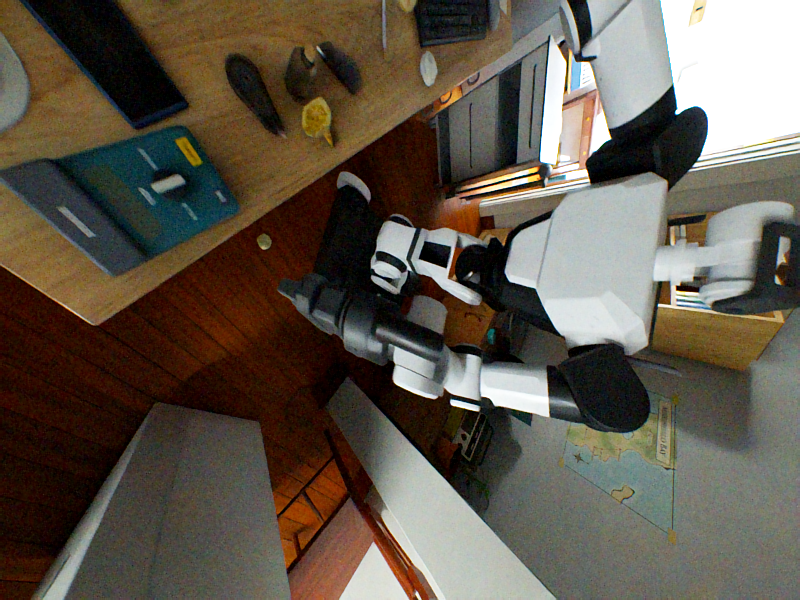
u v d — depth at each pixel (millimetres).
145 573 395
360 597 1130
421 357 265
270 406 1065
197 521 510
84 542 425
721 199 1277
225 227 333
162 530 461
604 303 337
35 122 216
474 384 477
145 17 254
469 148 1407
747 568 732
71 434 654
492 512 1114
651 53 330
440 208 1862
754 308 265
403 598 1056
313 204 1079
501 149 1326
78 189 217
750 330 931
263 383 1027
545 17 1333
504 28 879
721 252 292
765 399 952
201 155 282
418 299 313
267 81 345
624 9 316
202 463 645
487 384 470
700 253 308
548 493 1067
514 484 1147
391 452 791
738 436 920
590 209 384
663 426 1038
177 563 428
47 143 222
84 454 677
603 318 345
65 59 223
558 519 997
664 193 336
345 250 1054
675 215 1422
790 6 1968
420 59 574
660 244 363
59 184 209
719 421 971
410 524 622
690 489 887
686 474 916
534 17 1362
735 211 285
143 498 489
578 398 358
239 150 332
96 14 227
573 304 372
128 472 515
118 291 268
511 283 500
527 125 1136
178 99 275
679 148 363
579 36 334
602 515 946
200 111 297
